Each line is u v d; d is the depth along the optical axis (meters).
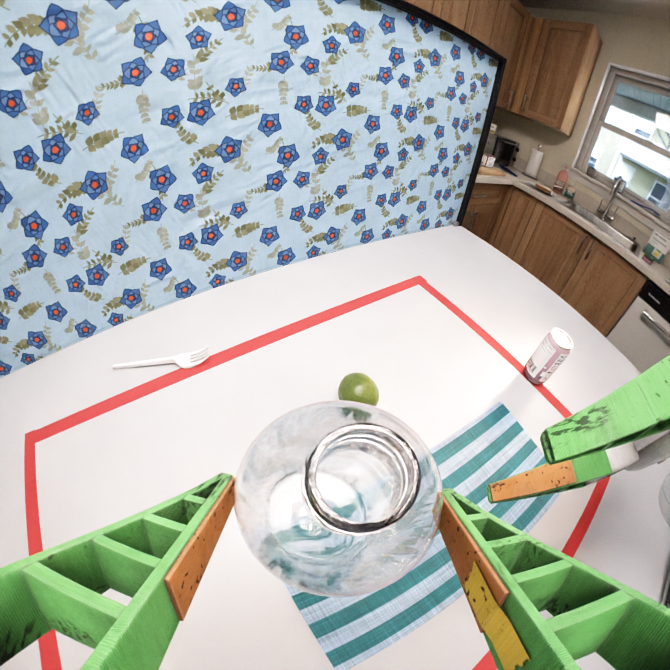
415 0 0.756
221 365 0.520
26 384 0.396
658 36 0.666
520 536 0.053
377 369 0.553
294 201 0.645
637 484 0.370
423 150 0.746
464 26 0.932
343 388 0.460
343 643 0.227
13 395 0.370
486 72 0.630
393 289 0.730
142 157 0.384
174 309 0.606
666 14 0.569
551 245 1.516
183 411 0.443
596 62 1.011
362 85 0.514
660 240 1.087
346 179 0.683
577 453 0.056
